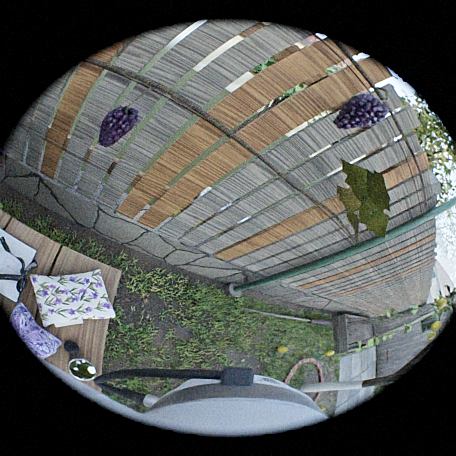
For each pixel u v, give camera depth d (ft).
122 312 3.149
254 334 4.844
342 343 6.906
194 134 1.926
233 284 5.071
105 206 2.896
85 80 1.217
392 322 11.573
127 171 2.334
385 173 2.096
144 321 3.331
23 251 0.792
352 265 4.203
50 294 0.777
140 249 3.933
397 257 3.911
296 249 3.667
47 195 2.653
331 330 7.542
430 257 3.970
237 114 1.721
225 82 1.428
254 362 4.324
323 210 2.777
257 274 4.637
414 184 2.138
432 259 4.081
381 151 1.845
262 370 4.309
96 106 1.531
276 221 3.036
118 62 1.126
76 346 0.732
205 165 2.266
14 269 0.703
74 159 2.109
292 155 2.083
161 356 3.108
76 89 1.283
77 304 0.860
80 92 1.331
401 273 4.765
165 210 2.938
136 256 3.929
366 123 1.069
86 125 1.715
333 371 6.239
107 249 3.561
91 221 3.230
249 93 1.519
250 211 2.884
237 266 4.341
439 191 2.275
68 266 1.000
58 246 1.003
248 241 3.507
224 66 1.281
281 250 3.711
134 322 3.192
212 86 1.467
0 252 0.661
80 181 2.444
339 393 5.712
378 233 1.754
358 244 3.252
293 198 2.628
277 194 2.588
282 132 1.856
